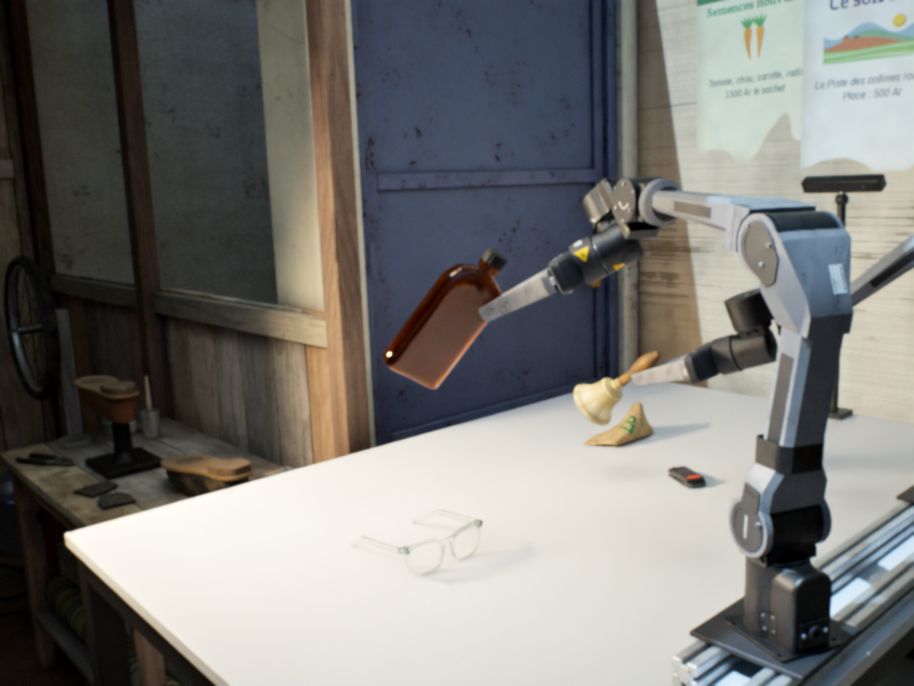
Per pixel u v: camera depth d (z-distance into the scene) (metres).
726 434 1.697
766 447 0.828
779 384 0.808
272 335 1.958
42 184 3.143
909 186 2.025
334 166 1.635
